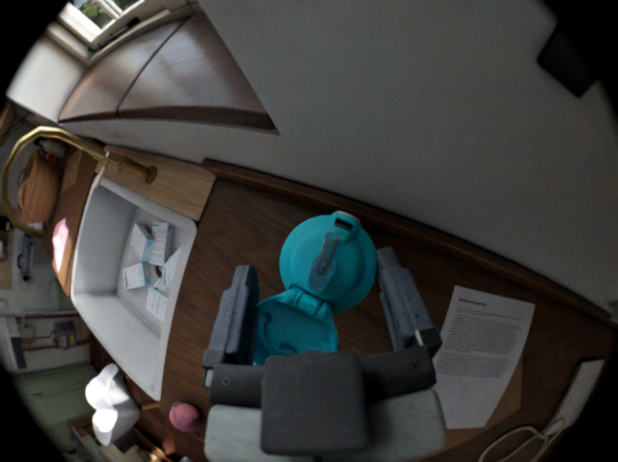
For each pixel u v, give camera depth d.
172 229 0.731
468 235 0.253
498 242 0.221
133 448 1.166
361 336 0.341
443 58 0.061
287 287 0.166
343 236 0.153
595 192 0.052
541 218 0.119
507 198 0.129
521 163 0.088
